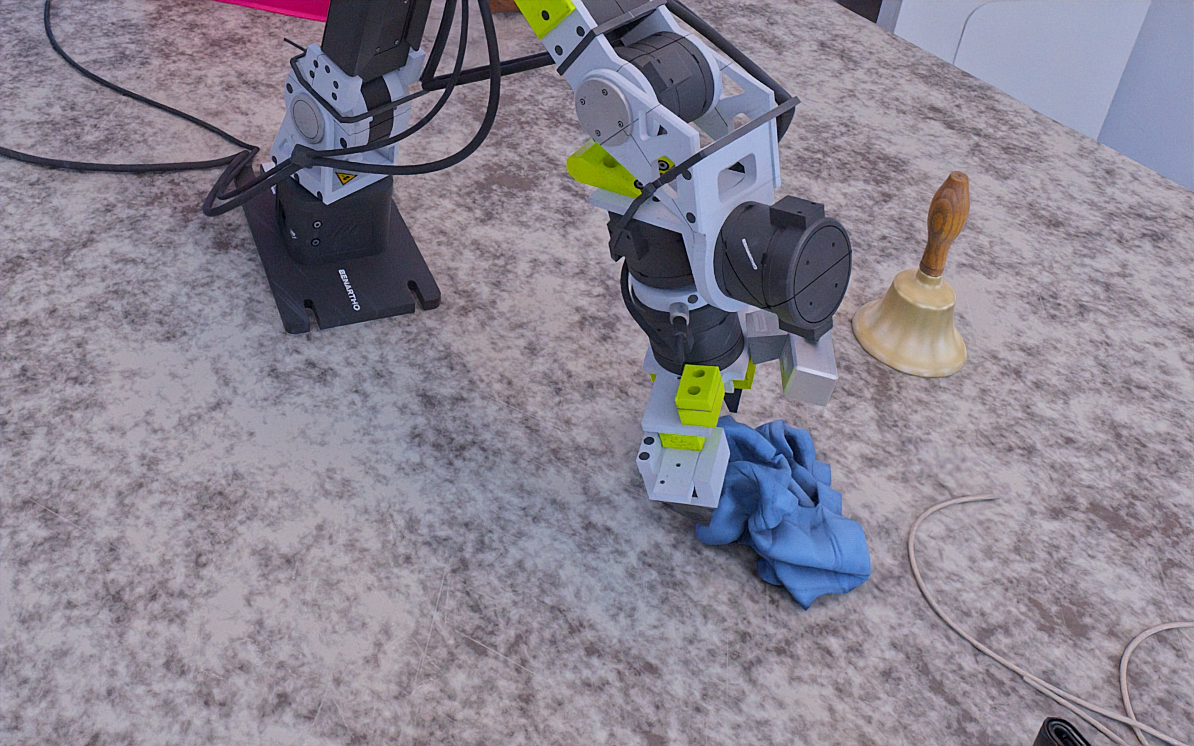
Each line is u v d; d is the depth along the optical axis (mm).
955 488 883
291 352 965
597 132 735
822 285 695
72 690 730
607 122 727
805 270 682
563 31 748
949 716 741
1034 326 1029
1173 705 755
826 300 699
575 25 738
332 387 936
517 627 774
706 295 719
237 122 1232
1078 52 1878
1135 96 2208
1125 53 1890
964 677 762
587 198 1149
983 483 888
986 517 863
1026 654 777
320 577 798
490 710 729
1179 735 739
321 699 730
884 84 1346
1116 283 1081
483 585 798
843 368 977
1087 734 736
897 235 1123
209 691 732
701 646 769
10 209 1102
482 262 1065
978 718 741
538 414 921
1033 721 741
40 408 908
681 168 696
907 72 1370
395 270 1036
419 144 1212
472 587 796
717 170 706
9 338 967
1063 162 1234
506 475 872
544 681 745
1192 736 739
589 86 730
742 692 746
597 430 911
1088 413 950
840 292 707
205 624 768
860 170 1206
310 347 970
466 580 800
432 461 880
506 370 958
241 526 828
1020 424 937
